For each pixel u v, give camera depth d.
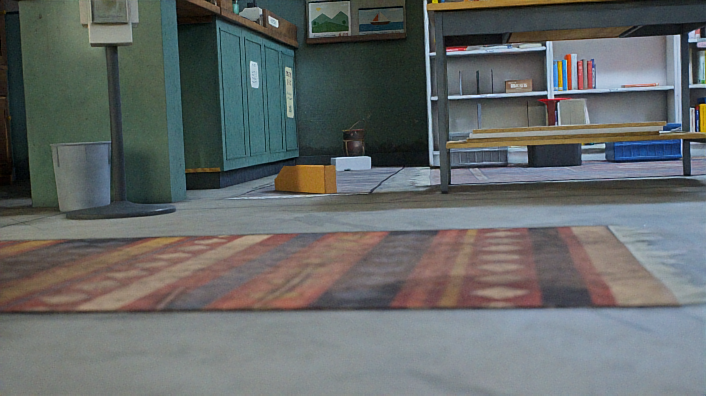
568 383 1.043
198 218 3.304
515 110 6.678
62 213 3.802
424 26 6.720
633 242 2.181
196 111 5.005
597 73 6.592
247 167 5.663
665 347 1.185
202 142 5.014
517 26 3.882
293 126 7.002
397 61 7.077
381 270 1.899
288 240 2.492
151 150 4.121
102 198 3.911
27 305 1.671
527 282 1.685
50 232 3.031
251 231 2.792
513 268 1.851
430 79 6.605
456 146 3.942
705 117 6.307
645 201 3.205
